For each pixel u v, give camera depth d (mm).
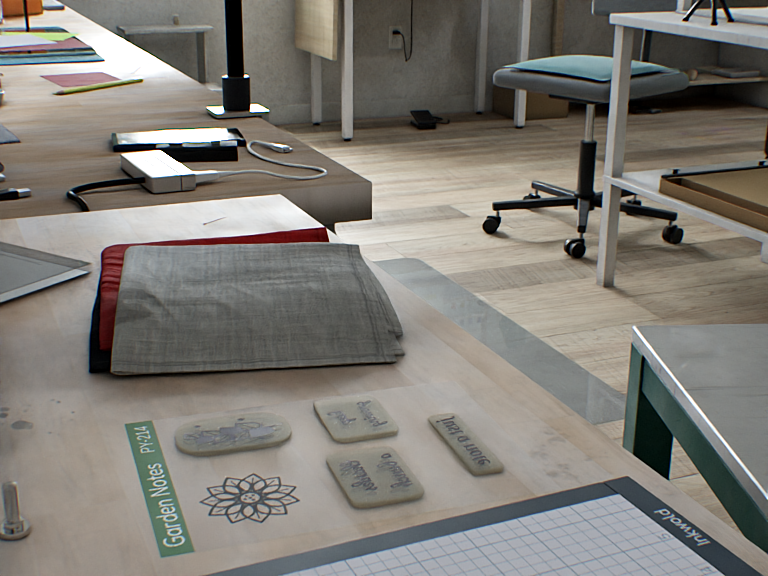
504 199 4069
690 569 419
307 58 5396
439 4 5580
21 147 1235
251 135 1311
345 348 640
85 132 1320
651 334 1076
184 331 642
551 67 3396
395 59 5578
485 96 5833
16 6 2699
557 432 549
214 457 520
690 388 955
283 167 1151
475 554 427
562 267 3297
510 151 4879
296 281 713
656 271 3267
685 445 954
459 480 501
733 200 2696
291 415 564
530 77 3415
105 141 1270
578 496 472
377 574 414
